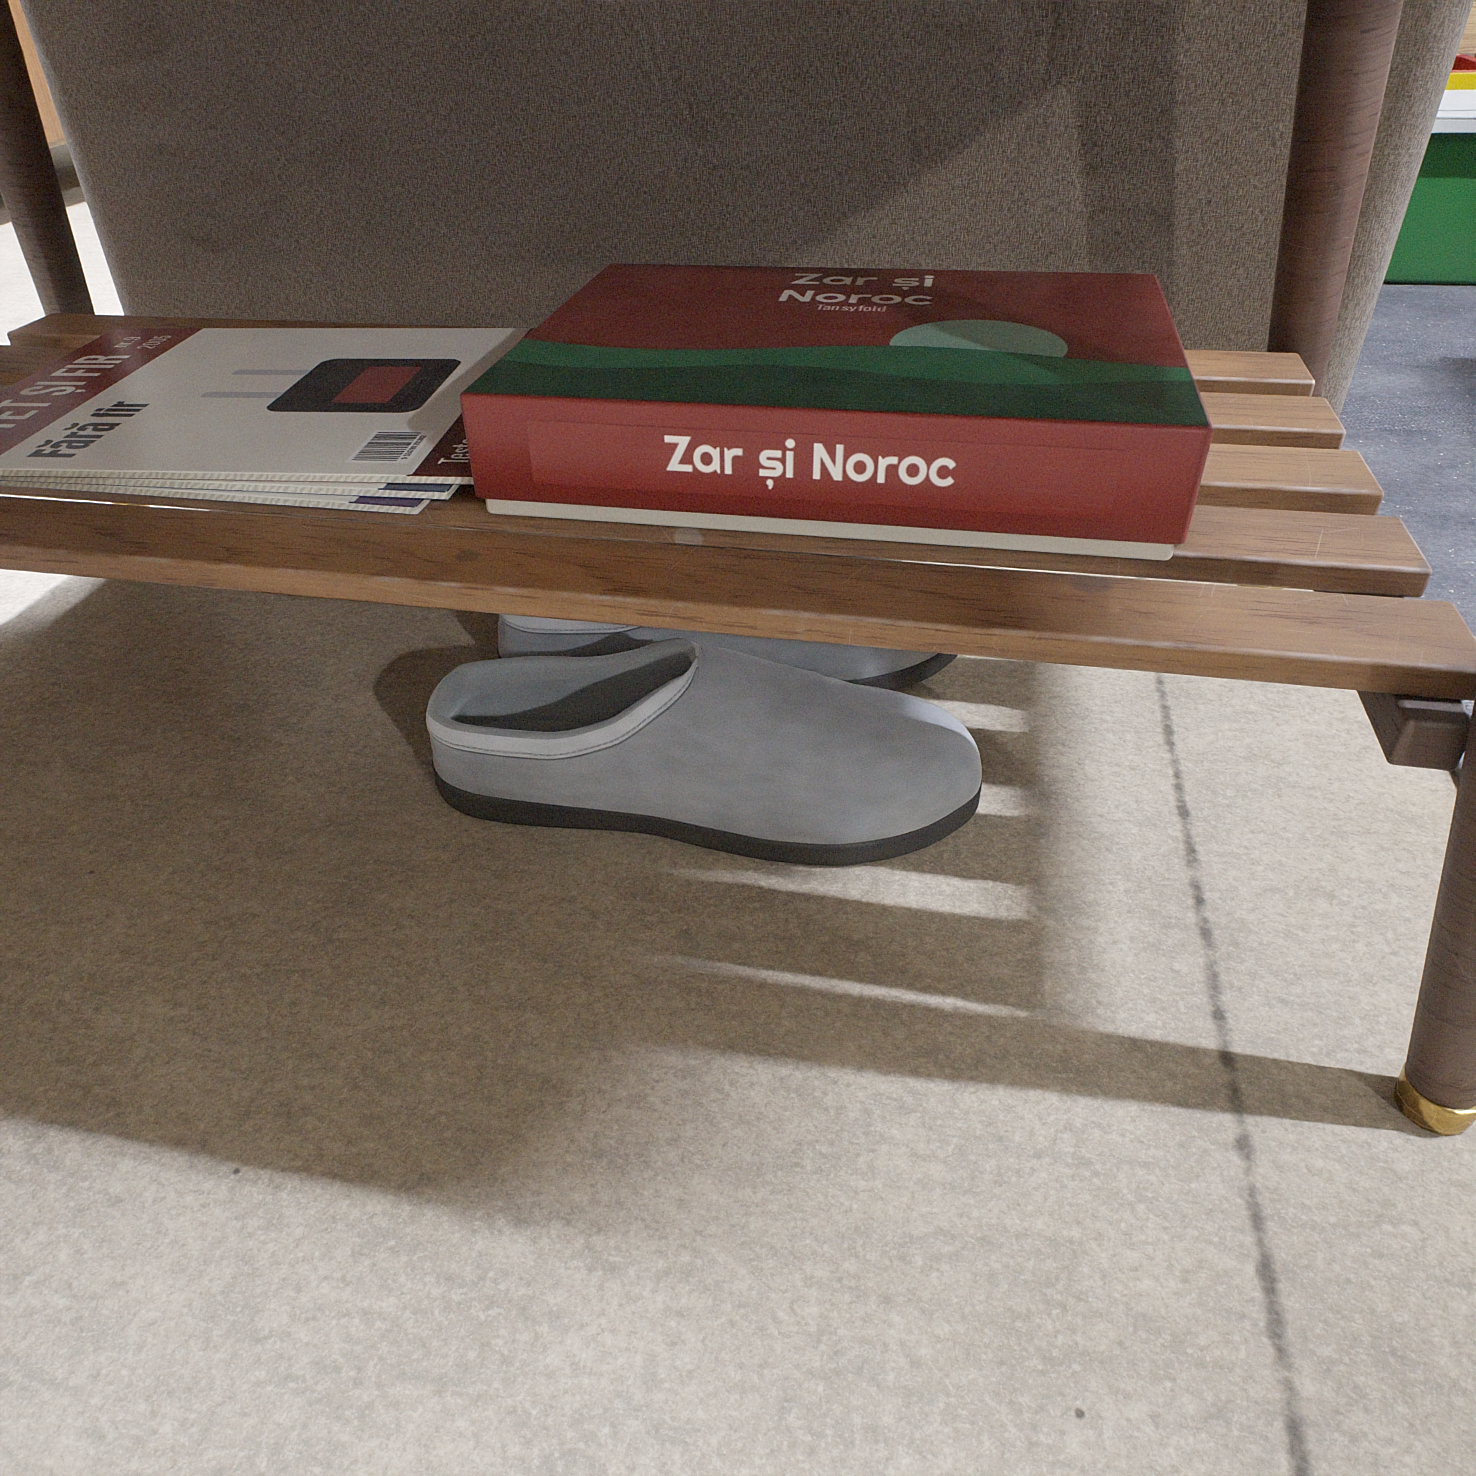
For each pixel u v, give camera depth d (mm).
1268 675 352
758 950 470
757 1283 355
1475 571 694
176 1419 329
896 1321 344
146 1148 403
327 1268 365
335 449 481
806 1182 383
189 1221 380
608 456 419
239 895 509
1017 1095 408
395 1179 390
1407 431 877
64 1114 417
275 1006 455
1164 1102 403
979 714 601
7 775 590
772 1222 372
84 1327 352
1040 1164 385
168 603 737
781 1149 393
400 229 748
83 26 717
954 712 603
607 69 662
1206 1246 359
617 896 499
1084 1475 308
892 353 437
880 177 663
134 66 725
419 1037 439
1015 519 397
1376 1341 334
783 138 662
